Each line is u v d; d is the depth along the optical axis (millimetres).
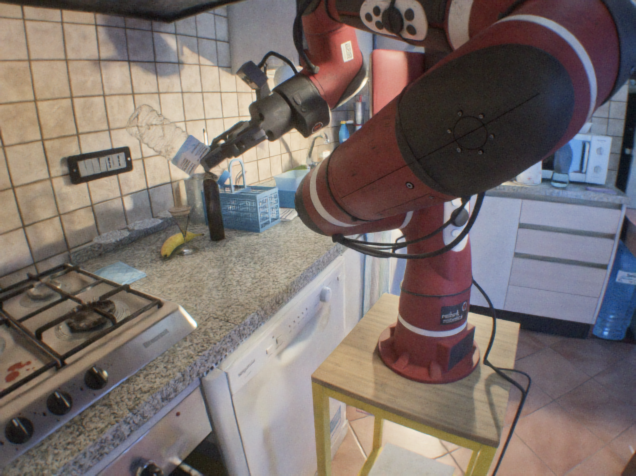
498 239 1755
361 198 360
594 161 1560
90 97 892
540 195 1625
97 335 516
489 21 291
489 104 194
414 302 611
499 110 192
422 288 597
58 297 670
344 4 426
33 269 812
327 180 408
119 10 890
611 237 1508
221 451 664
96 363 469
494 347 680
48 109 791
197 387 571
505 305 1847
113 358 490
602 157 1534
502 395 555
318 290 901
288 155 1878
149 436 480
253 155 1609
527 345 1766
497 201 1697
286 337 779
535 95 177
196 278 811
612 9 199
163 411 503
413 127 246
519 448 1178
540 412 1327
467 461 1164
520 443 1199
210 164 516
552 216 1588
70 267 738
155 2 877
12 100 705
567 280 1642
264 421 742
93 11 825
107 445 392
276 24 1231
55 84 794
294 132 1906
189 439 561
